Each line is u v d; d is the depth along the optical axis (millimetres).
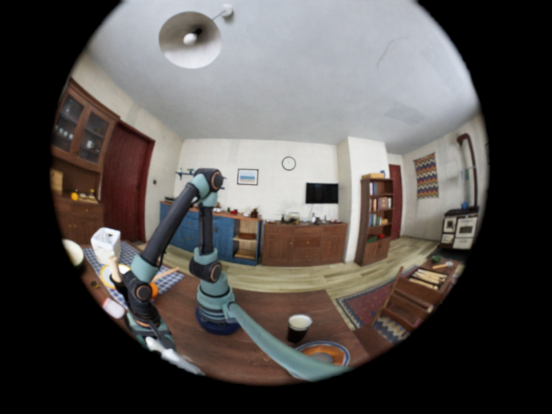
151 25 342
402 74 677
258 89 1395
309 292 464
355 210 1972
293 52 877
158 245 145
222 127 2361
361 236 1755
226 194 2612
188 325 158
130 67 657
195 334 127
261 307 359
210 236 293
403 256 1242
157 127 1959
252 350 113
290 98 1515
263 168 2719
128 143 1393
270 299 421
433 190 1432
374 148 2228
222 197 2598
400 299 168
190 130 2468
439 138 1252
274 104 1663
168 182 2425
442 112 687
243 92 1450
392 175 2606
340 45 701
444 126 876
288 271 1705
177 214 202
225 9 445
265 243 1957
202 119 2063
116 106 909
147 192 1781
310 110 1709
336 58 846
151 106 1502
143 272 93
